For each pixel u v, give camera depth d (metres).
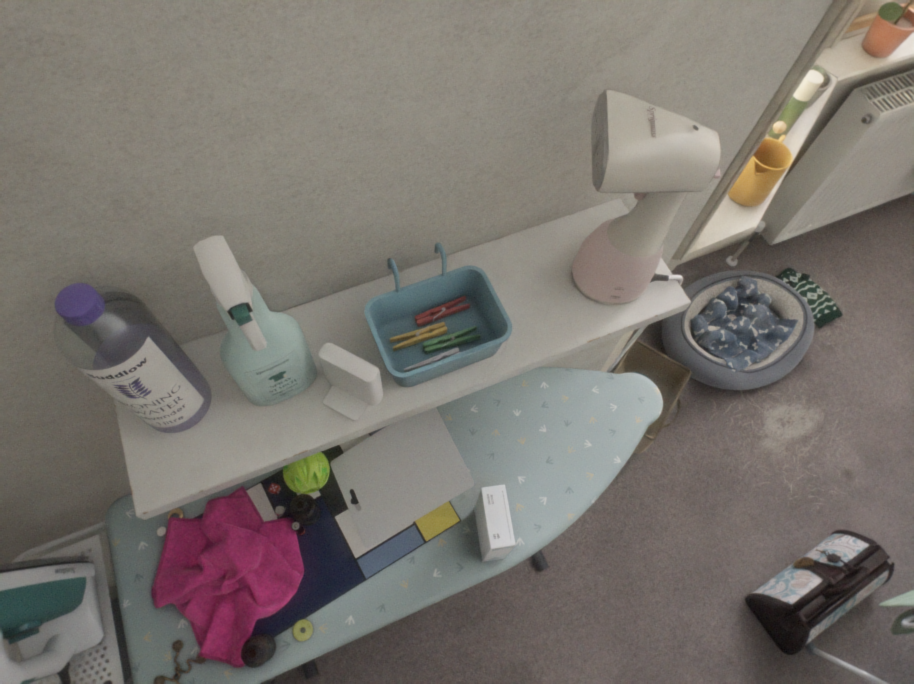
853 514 1.911
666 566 1.823
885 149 1.864
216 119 0.516
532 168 0.756
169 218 0.588
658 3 0.606
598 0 0.573
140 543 0.993
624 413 1.122
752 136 0.914
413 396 0.750
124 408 0.731
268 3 0.451
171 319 0.722
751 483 1.944
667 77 0.710
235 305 0.522
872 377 2.126
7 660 0.769
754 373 2.034
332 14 0.478
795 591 1.658
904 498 1.940
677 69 0.705
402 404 0.745
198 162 0.546
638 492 1.919
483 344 0.716
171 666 0.917
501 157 0.713
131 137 0.499
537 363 0.782
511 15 0.547
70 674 0.927
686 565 1.827
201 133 0.522
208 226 0.618
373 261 0.788
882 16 1.364
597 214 0.885
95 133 0.483
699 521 1.886
